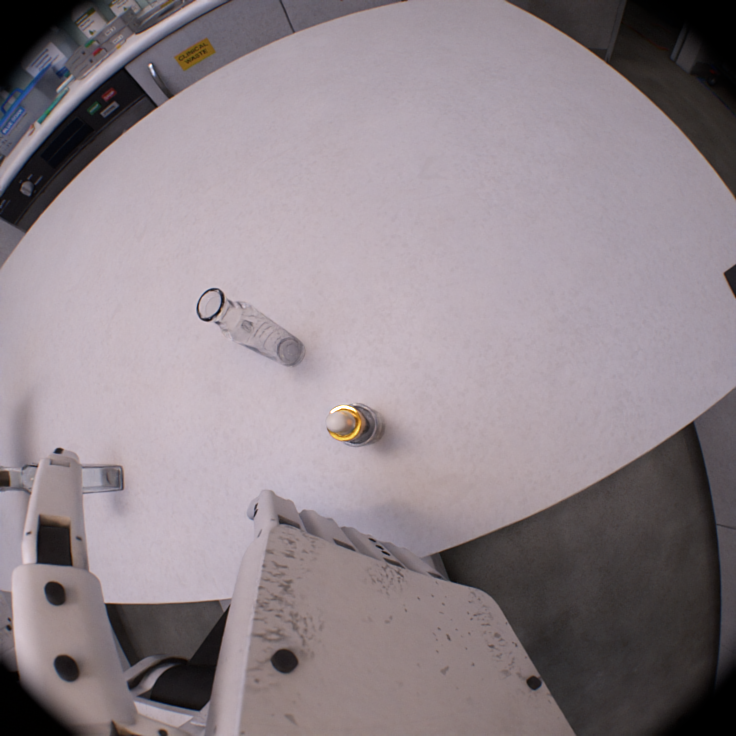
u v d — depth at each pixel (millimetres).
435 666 53
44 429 339
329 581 66
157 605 1023
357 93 334
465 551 884
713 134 925
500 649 66
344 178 306
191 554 262
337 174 308
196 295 312
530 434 231
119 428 304
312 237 297
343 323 275
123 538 280
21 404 367
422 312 264
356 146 313
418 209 283
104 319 341
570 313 241
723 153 898
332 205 301
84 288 367
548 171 267
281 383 275
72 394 333
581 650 725
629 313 230
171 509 274
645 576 735
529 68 301
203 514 267
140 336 320
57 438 329
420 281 269
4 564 333
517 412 236
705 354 207
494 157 280
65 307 372
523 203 266
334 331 275
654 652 641
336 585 66
